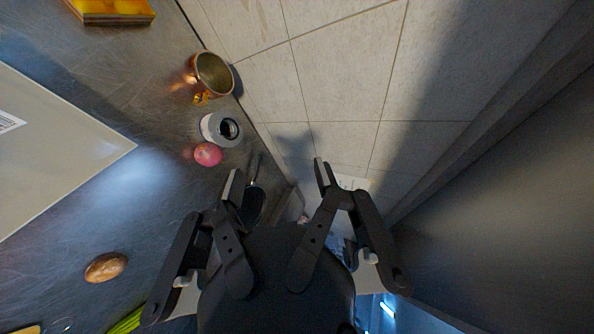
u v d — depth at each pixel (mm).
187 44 277
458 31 154
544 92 134
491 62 161
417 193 377
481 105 199
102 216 213
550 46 122
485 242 184
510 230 156
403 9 160
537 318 116
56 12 148
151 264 283
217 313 53
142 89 232
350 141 381
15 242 149
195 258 77
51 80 155
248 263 59
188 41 277
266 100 388
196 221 84
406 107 250
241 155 471
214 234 72
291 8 203
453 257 236
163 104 262
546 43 126
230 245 67
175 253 71
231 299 56
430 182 319
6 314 147
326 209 81
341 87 273
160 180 279
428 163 326
